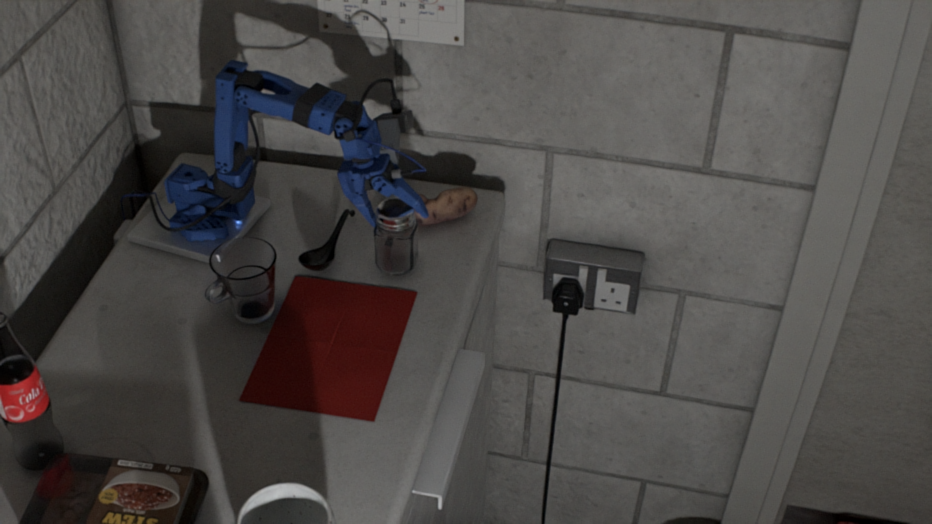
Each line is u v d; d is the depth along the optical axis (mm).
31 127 1494
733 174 1549
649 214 1636
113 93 1703
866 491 1943
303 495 1155
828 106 1427
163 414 1342
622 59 1471
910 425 1807
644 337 1805
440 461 1297
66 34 1532
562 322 1745
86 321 1466
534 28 1476
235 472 1274
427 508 1426
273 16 1573
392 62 1575
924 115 1421
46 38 1483
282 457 1287
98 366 1405
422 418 1320
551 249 1696
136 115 1769
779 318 1699
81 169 1653
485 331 1683
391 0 1502
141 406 1353
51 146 1555
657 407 1906
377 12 1522
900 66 1343
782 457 1887
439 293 1472
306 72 1627
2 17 1370
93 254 1742
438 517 1536
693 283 1701
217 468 1279
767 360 1764
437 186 1638
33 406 1219
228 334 1435
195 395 1362
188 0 1590
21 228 1520
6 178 1459
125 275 1529
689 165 1558
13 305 1537
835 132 1434
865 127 1415
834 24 1344
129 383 1382
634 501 2091
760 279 1659
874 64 1349
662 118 1517
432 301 1461
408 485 1257
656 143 1548
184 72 1684
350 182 1422
